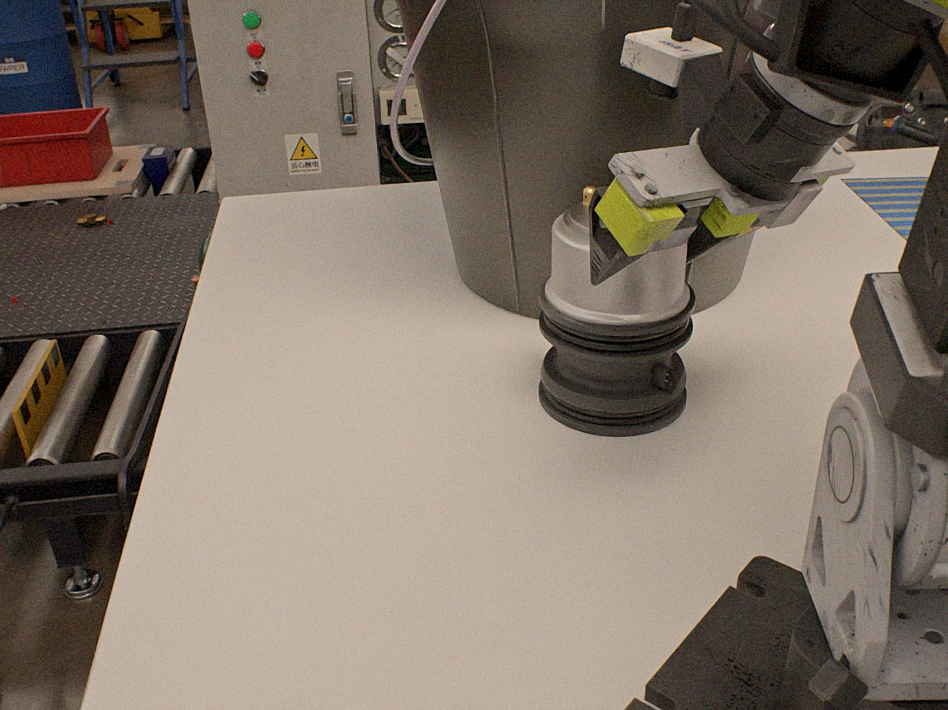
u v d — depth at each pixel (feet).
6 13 13.885
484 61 1.861
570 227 1.684
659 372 1.765
